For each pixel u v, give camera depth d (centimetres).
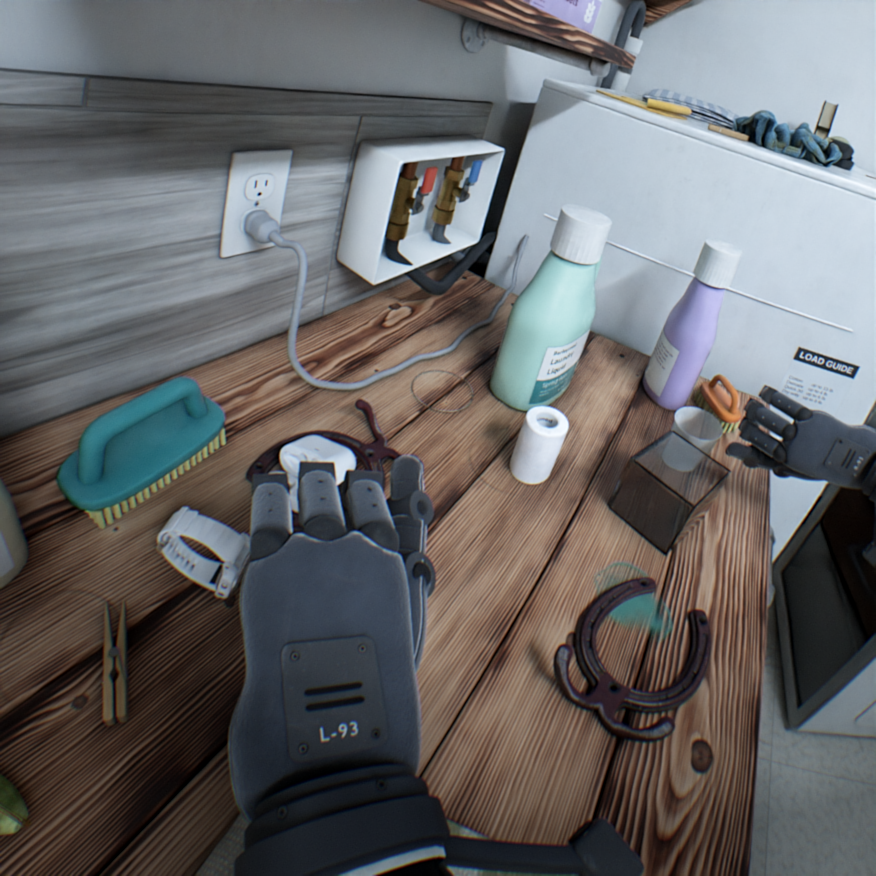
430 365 53.2
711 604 29.6
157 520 20.0
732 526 39.7
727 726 18.4
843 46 137.4
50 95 21.2
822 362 67.8
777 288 70.8
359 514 15.6
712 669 23.2
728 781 14.4
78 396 23.9
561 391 55.3
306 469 17.2
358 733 7.4
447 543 30.0
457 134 74.1
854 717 52.3
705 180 75.0
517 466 40.1
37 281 21.2
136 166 28.6
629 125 78.8
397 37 56.4
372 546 13.8
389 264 58.1
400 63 58.4
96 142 25.1
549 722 17.3
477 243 78.5
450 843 5.7
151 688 10.4
